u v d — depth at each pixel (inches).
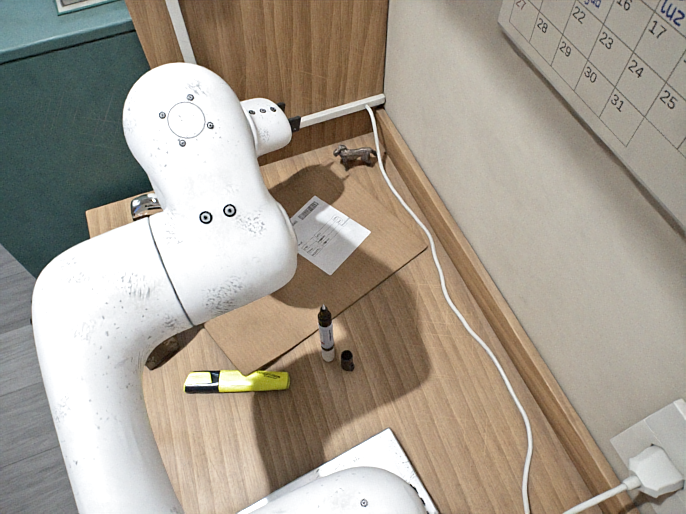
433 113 25.77
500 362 25.37
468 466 22.95
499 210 22.82
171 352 25.80
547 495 22.29
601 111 14.84
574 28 14.77
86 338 12.22
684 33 11.74
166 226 13.31
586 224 17.65
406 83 27.60
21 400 56.30
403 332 26.28
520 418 23.97
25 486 51.83
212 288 13.32
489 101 20.74
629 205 15.52
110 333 12.55
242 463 23.21
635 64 13.24
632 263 16.20
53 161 28.31
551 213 19.31
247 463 23.21
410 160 29.52
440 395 24.60
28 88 24.65
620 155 14.71
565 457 23.06
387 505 11.55
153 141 12.85
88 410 11.62
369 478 12.18
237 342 25.83
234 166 13.12
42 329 12.28
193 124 12.77
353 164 32.04
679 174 13.08
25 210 30.20
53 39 23.31
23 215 30.43
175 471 23.10
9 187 28.57
